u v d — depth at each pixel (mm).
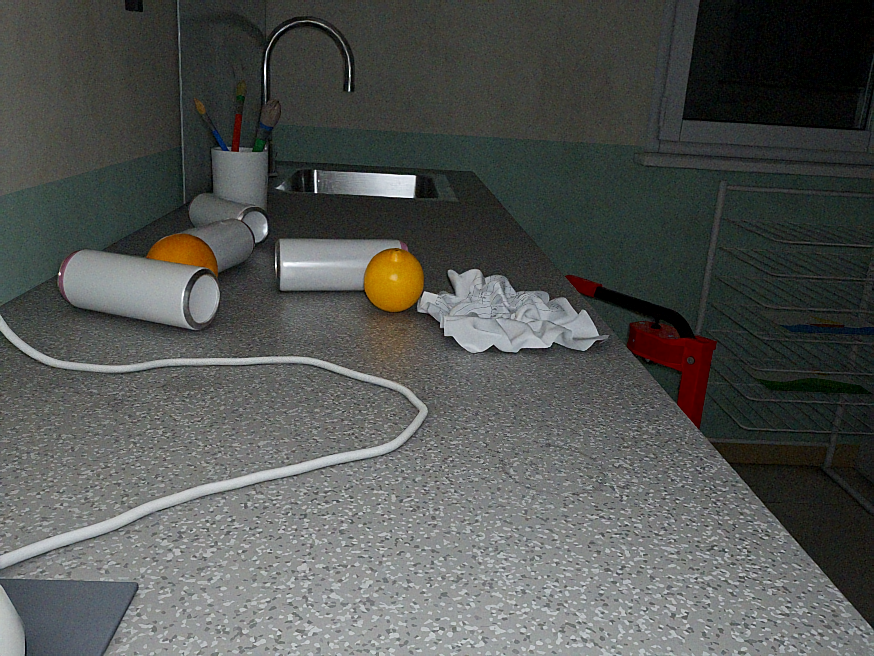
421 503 442
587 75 2215
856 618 365
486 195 1769
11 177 777
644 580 384
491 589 369
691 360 1598
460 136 2251
